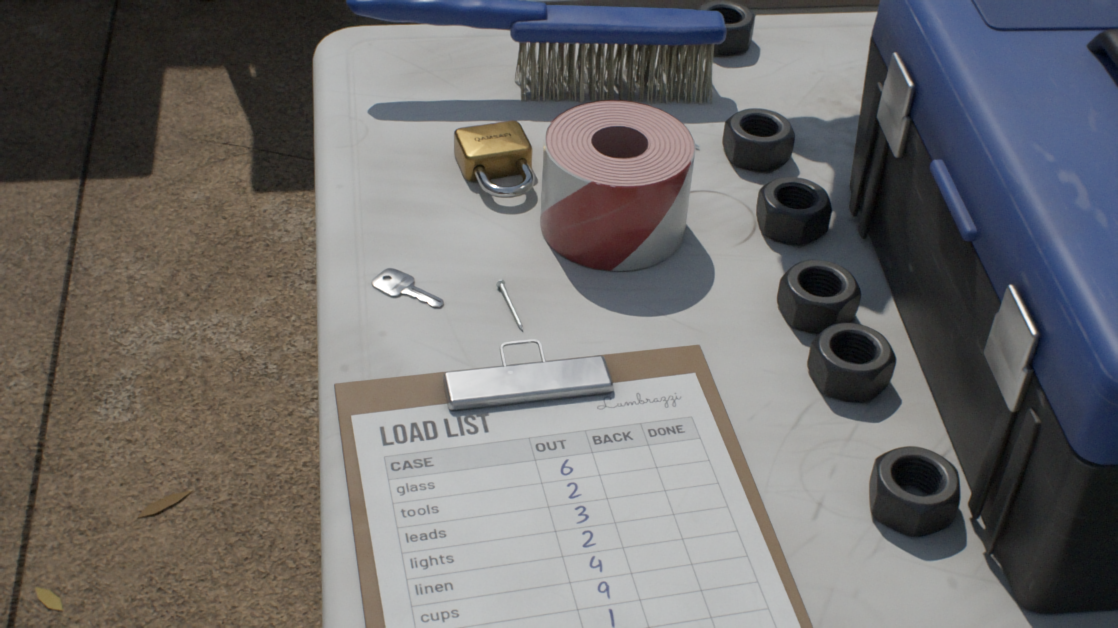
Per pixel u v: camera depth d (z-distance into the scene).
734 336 0.935
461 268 0.972
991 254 0.790
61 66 2.467
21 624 1.631
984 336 0.805
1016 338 0.746
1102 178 0.773
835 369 0.881
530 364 0.889
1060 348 0.712
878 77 0.968
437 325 0.929
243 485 1.798
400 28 1.194
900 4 0.925
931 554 0.810
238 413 1.888
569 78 1.121
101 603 1.658
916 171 0.903
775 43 1.205
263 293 2.064
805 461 0.857
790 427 0.877
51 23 2.566
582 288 0.963
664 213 0.956
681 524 0.812
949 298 0.858
